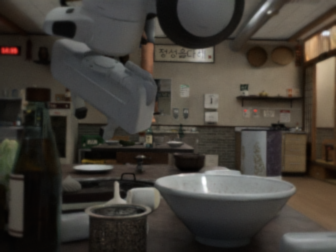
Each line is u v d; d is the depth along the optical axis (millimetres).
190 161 1345
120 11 476
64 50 564
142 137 3956
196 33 416
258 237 549
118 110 532
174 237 542
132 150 2871
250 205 451
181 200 472
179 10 403
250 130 688
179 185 601
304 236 450
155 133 6914
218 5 402
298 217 680
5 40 7300
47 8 5775
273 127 7027
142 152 3177
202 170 1414
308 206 4302
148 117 531
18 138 6781
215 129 7407
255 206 454
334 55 6173
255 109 7393
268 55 7441
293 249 430
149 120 536
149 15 1050
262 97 7164
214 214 462
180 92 7390
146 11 504
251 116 7427
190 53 7388
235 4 412
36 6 5687
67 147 6700
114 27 484
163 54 7373
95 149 2864
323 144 6845
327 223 3527
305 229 598
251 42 7432
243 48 7427
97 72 528
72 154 6849
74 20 485
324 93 7469
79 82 573
